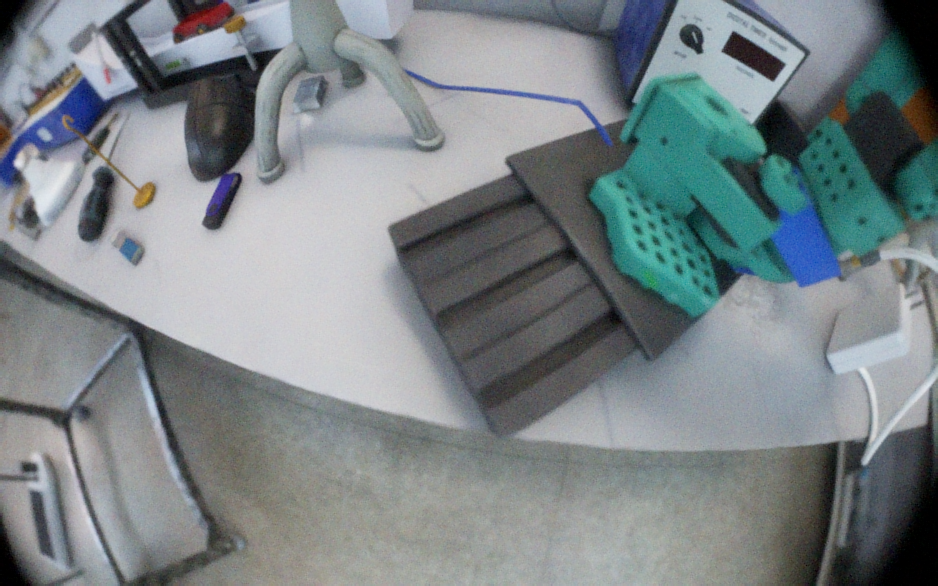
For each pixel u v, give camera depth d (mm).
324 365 173
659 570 628
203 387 843
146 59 226
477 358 135
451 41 307
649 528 689
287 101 268
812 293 190
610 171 169
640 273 135
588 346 138
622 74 270
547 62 292
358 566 666
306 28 145
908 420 120
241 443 785
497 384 138
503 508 739
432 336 180
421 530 715
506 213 171
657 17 177
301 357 174
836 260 80
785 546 570
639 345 134
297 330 181
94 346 869
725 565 595
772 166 81
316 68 173
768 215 90
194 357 880
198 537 647
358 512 730
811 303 186
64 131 278
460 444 808
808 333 175
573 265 152
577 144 177
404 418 834
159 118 286
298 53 159
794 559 532
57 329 886
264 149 201
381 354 176
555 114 254
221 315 183
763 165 87
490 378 132
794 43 117
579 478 764
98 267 199
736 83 181
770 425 151
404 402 166
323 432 813
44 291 425
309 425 818
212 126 207
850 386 153
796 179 79
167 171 241
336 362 174
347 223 208
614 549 673
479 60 289
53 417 593
